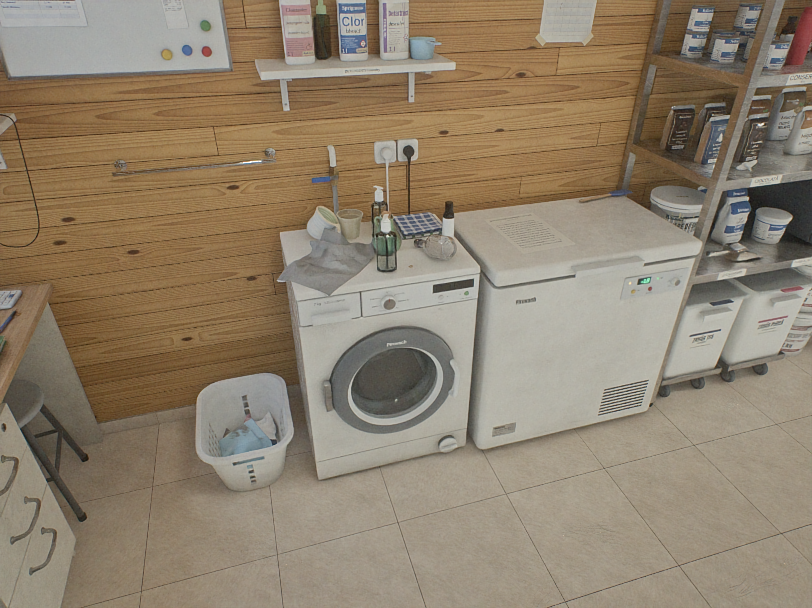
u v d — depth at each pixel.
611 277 1.926
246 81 1.798
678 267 1.997
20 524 1.496
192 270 2.073
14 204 1.787
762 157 2.149
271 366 2.401
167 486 2.106
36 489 1.618
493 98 2.073
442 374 1.953
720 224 2.349
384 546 1.895
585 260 1.852
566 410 2.230
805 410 2.464
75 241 1.899
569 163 2.315
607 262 1.868
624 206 2.229
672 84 2.267
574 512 2.012
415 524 1.967
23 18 1.545
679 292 2.067
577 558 1.861
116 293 2.034
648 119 2.319
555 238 1.980
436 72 1.961
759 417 2.425
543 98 2.132
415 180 2.150
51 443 2.225
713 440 2.312
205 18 1.668
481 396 2.076
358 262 1.811
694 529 1.957
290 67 1.657
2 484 1.436
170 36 1.665
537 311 1.906
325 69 1.644
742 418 2.419
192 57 1.709
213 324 2.217
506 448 2.267
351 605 1.726
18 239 1.844
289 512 2.009
